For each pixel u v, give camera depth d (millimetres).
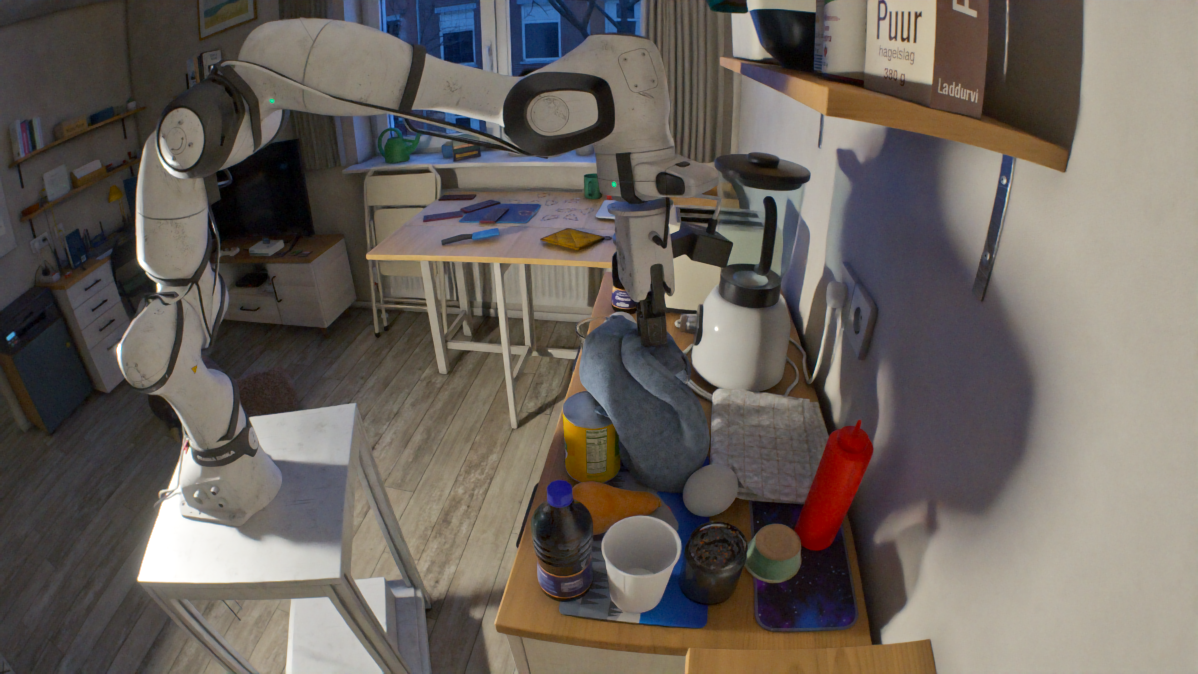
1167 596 108
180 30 2197
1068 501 225
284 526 738
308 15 2058
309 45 433
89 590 1177
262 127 513
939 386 449
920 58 248
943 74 238
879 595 502
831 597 520
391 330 2787
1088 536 195
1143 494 153
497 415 2178
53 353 1853
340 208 2704
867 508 597
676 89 2059
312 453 891
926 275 492
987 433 349
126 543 1414
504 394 2299
